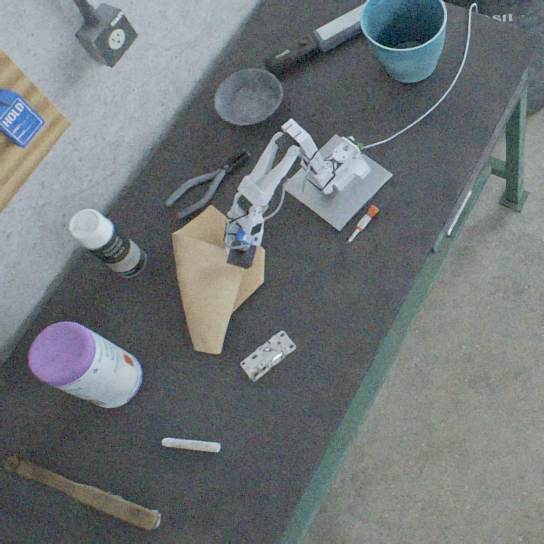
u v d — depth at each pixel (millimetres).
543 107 2776
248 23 1912
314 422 1438
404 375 2352
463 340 2403
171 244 1595
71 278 1558
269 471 1397
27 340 1498
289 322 1524
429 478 2218
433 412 2303
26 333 1504
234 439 1421
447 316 2438
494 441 2267
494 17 2166
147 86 1642
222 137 1712
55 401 1446
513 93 1848
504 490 2206
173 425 1430
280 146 1411
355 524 2158
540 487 2211
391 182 1667
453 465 2235
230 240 1478
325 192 1602
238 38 1896
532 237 2563
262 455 1409
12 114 1273
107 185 1637
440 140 1716
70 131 1476
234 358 1490
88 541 1336
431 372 2357
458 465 2235
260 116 1721
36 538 1336
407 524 2161
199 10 1713
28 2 1274
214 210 1627
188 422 1433
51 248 1543
